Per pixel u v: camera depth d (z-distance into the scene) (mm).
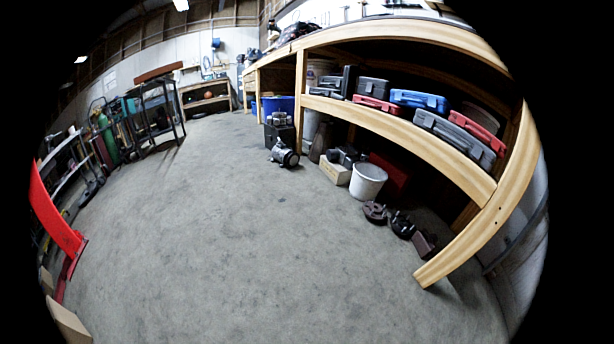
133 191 873
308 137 1296
